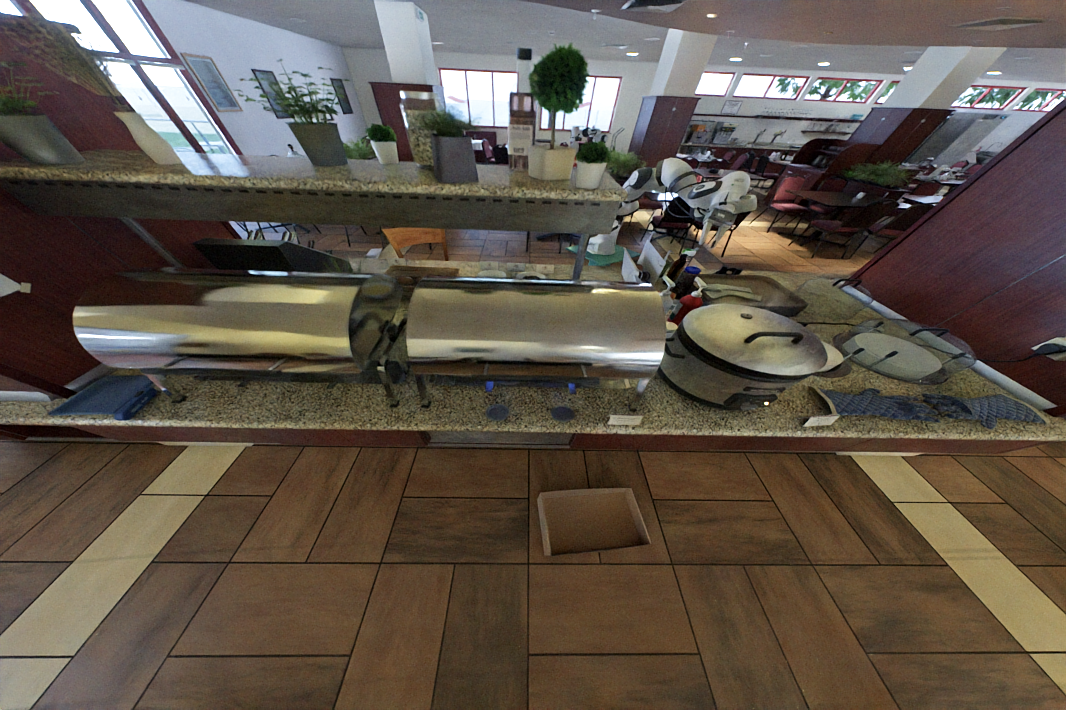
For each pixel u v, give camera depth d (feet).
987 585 4.198
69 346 3.019
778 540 4.544
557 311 2.378
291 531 4.402
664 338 2.376
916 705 3.315
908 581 4.201
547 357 2.407
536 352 2.384
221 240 3.802
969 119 25.857
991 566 4.380
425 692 3.259
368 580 3.991
